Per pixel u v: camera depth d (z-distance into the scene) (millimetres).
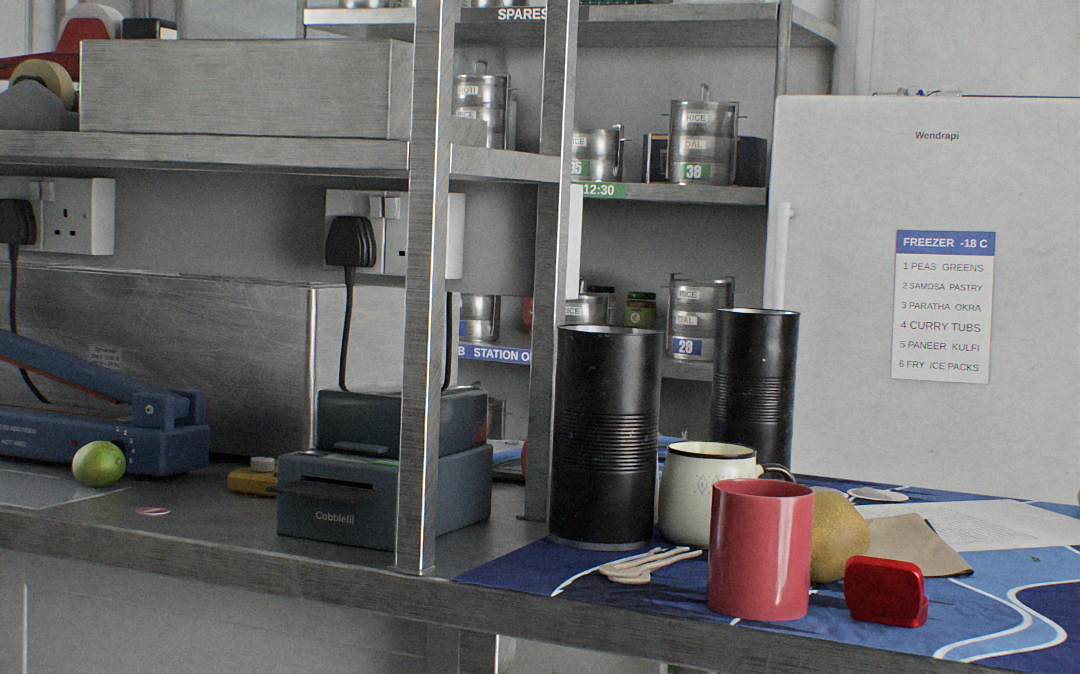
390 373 1828
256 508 1491
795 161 2730
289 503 1367
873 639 1119
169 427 1593
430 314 1232
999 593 1278
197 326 1726
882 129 2662
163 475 1589
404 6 3332
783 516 1147
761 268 3459
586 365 1357
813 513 1173
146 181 1686
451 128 1351
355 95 1262
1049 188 2554
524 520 1492
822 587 1271
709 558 1185
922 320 2655
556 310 1466
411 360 1241
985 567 1373
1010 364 2602
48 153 1382
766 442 1740
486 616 1230
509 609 1221
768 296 2769
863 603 1153
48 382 1823
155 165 1506
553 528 1396
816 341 2738
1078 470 2568
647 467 1380
